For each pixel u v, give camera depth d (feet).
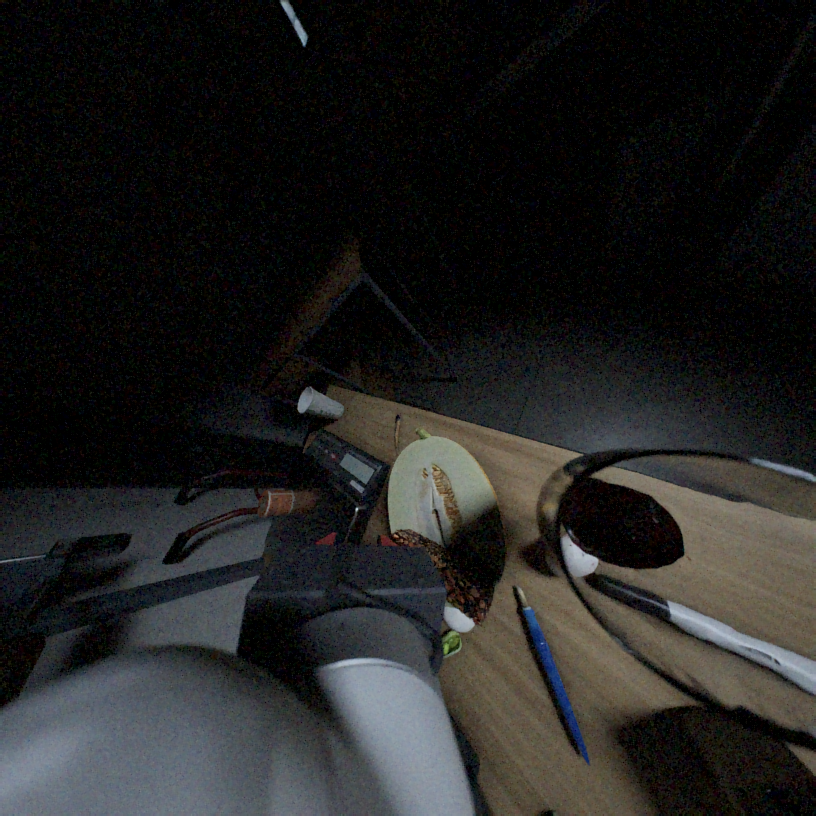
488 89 1.913
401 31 1.968
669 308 2.757
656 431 2.550
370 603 0.281
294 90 4.398
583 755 0.554
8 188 3.124
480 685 0.766
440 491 0.805
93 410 4.184
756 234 2.067
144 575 1.747
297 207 5.896
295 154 5.490
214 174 4.604
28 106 3.049
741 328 2.319
